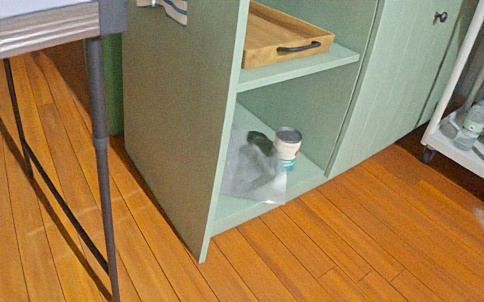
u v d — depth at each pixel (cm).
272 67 66.7
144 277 76.3
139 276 76.6
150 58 83.9
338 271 74.3
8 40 29.6
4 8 32.5
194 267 78.8
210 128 63.4
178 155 79.2
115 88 117.2
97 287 73.8
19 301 68.6
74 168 111.5
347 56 72.8
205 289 73.1
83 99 151.8
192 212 77.7
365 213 90.6
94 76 39.4
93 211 95.2
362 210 91.7
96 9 33.8
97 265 79.1
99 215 93.9
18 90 158.4
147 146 98.2
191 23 62.7
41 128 131.5
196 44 62.5
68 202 98.0
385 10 66.6
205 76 61.7
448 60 99.6
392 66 79.1
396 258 75.2
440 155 111.7
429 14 78.1
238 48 52.4
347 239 82.9
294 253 80.7
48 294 71.0
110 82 115.5
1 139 124.3
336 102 83.6
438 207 89.0
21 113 140.7
